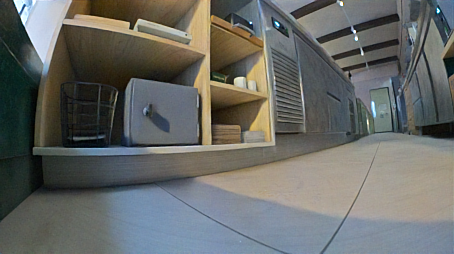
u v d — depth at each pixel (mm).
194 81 570
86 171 328
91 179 333
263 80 725
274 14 860
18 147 160
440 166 237
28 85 190
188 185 423
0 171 101
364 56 4985
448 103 500
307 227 181
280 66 812
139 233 172
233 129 588
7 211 96
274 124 722
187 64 586
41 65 247
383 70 5911
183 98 476
